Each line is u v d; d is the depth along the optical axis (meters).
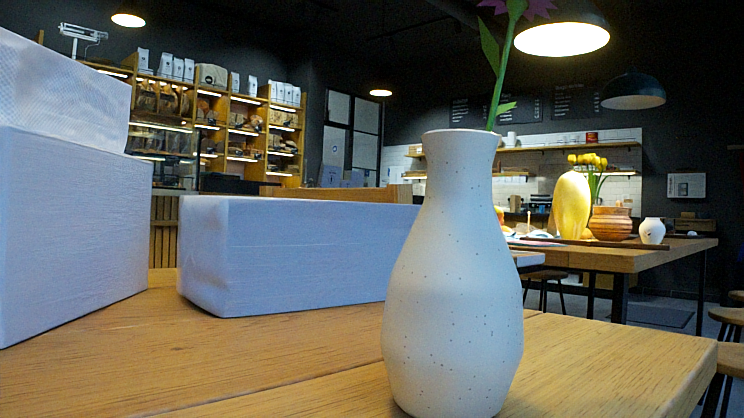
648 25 5.138
